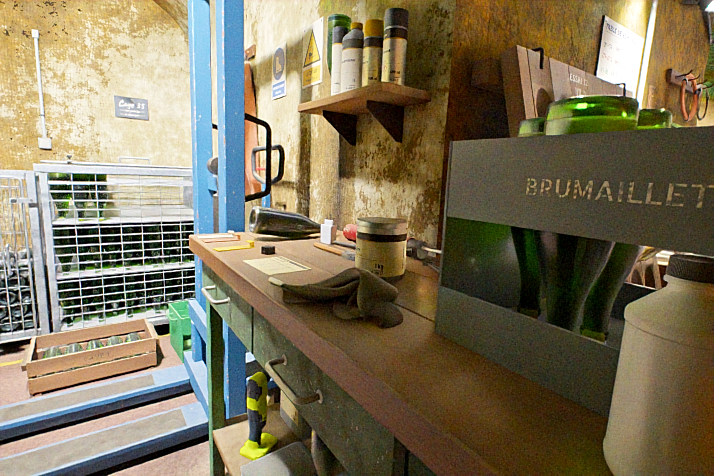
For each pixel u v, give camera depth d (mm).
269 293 683
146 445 1421
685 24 1851
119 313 2471
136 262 2560
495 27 1080
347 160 1438
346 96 1093
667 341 241
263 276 791
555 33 1246
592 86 1165
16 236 2856
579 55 1345
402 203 1195
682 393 238
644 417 254
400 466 434
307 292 623
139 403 1788
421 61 1094
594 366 368
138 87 3143
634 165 331
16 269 2092
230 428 1321
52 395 1668
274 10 1920
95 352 1916
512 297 639
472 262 562
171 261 2630
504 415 358
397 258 791
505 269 614
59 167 2025
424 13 1075
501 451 310
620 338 533
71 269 2323
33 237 2118
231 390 1560
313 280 779
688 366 235
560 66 1061
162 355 2250
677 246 310
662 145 314
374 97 1042
